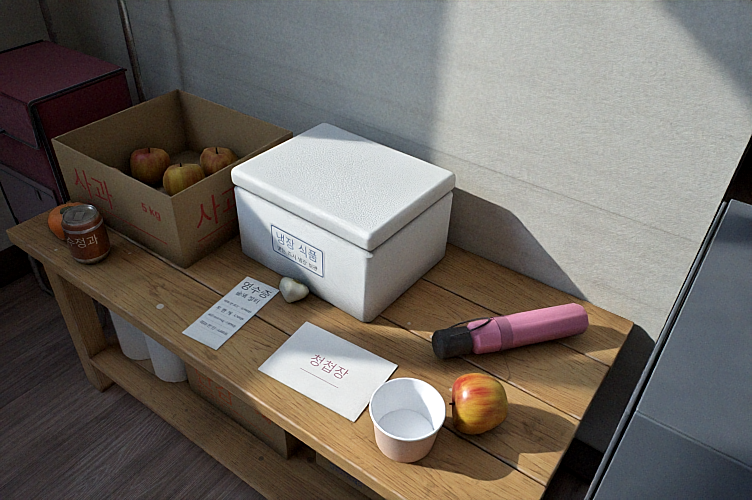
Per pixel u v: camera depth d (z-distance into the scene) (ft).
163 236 3.431
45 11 4.635
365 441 2.607
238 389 2.826
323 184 3.157
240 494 3.964
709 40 2.427
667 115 2.661
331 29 3.528
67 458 4.132
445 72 3.218
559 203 3.197
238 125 4.089
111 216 3.689
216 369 2.898
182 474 4.065
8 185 4.687
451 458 2.555
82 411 4.440
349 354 2.993
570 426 2.703
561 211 3.214
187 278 3.418
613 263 3.182
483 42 3.006
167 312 3.196
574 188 3.103
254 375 2.876
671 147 2.718
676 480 1.675
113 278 3.397
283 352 2.989
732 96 2.476
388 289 3.180
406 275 3.294
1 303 5.311
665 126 2.689
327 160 3.359
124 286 3.347
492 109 3.160
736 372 1.771
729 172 2.625
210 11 4.058
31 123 3.884
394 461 2.534
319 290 3.276
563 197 3.166
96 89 4.189
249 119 3.993
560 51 2.802
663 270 3.033
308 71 3.798
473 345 2.949
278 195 3.099
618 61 2.672
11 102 3.885
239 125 4.083
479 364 2.977
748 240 2.304
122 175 3.355
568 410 2.773
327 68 3.693
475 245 3.685
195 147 4.505
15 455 4.137
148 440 4.264
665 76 2.589
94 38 5.045
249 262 3.549
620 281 3.210
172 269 3.476
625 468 1.767
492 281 3.482
